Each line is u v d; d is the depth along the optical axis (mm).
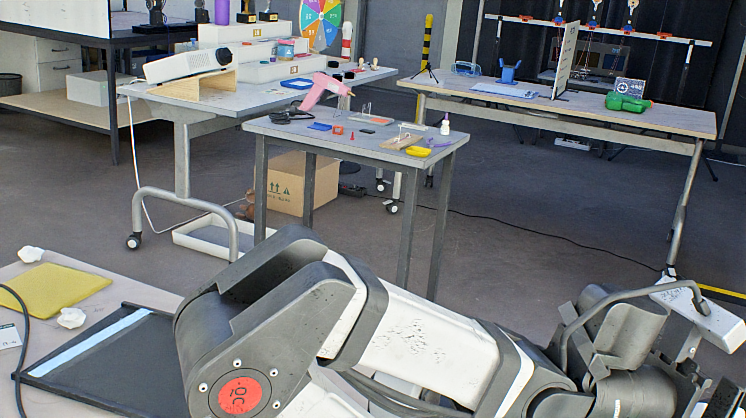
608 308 533
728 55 5499
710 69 5379
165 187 3730
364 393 485
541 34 5885
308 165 2620
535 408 512
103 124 3997
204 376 391
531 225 3662
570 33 3274
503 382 494
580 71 5295
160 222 3264
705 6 5261
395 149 2076
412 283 2879
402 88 6968
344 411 470
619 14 5538
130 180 3788
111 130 3935
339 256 468
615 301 536
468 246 3312
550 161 4947
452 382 491
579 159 5074
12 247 2870
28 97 4480
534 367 506
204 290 458
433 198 3942
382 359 460
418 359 472
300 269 417
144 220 3270
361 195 3827
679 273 3220
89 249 2918
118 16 4779
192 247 3003
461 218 3670
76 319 1024
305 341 407
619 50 5075
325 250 459
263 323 393
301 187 3428
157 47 6808
